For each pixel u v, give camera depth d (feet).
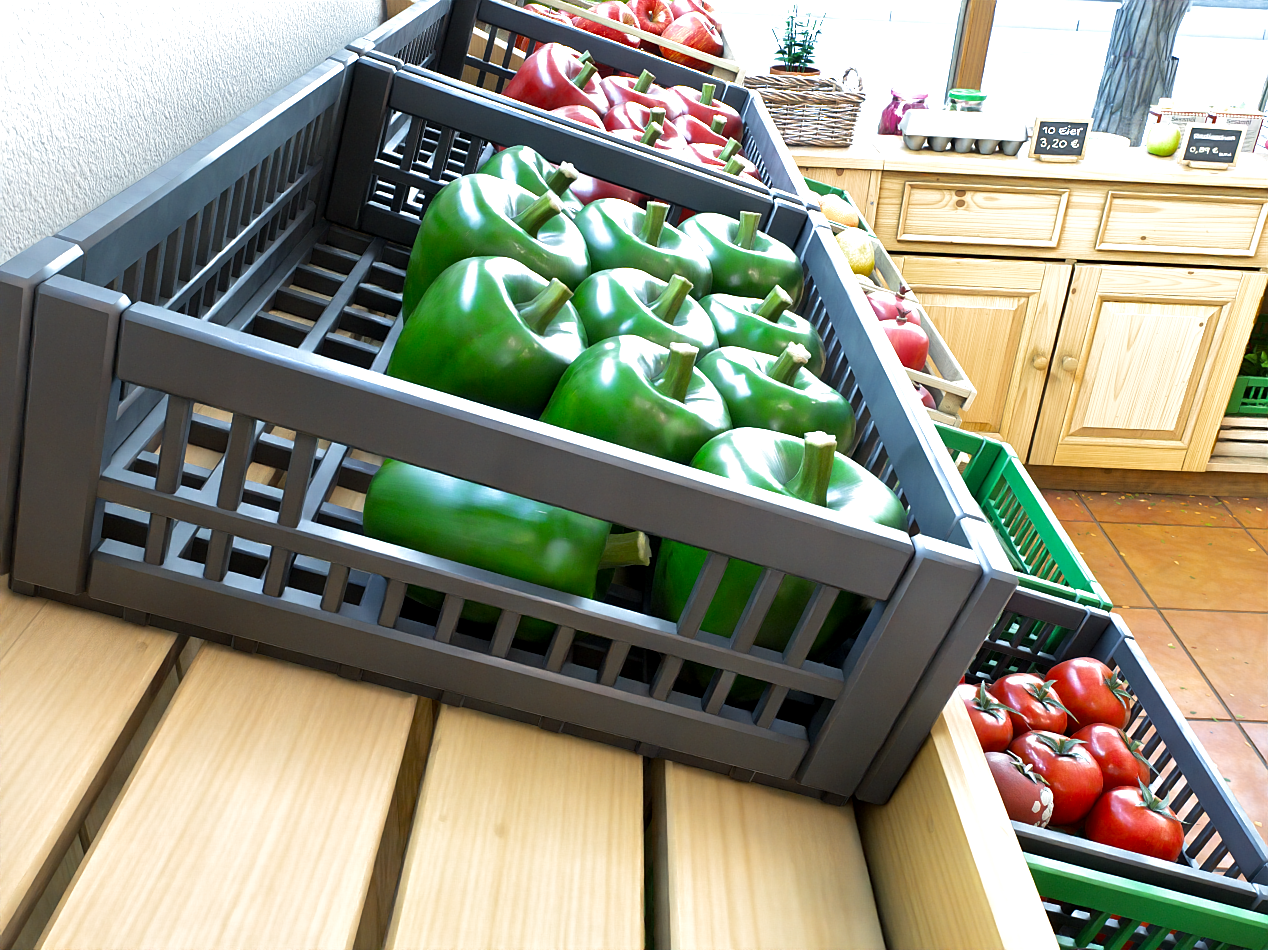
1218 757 6.080
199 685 1.131
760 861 1.178
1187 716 6.370
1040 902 1.014
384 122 2.163
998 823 1.091
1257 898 2.201
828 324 1.909
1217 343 7.937
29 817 0.943
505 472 1.052
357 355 1.818
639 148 2.240
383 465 1.227
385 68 2.095
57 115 1.523
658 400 1.335
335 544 1.096
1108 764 2.581
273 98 1.683
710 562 1.110
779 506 1.075
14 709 1.032
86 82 1.601
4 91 1.391
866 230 6.264
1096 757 2.596
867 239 5.689
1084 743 2.631
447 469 1.051
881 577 1.106
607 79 3.044
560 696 1.179
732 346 1.596
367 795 1.081
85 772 0.999
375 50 2.273
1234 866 2.387
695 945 1.057
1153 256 7.707
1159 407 8.170
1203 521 8.350
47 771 0.987
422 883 1.016
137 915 0.900
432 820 1.081
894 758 1.215
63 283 0.982
